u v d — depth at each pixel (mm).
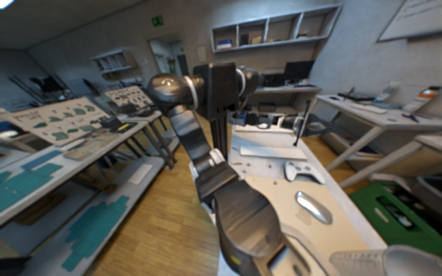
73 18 1974
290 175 389
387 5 885
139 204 1052
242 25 1710
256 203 103
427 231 502
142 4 1843
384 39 902
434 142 475
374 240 244
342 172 1108
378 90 949
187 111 220
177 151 1720
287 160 490
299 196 335
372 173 733
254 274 74
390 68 869
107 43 2423
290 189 375
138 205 1044
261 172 452
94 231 732
